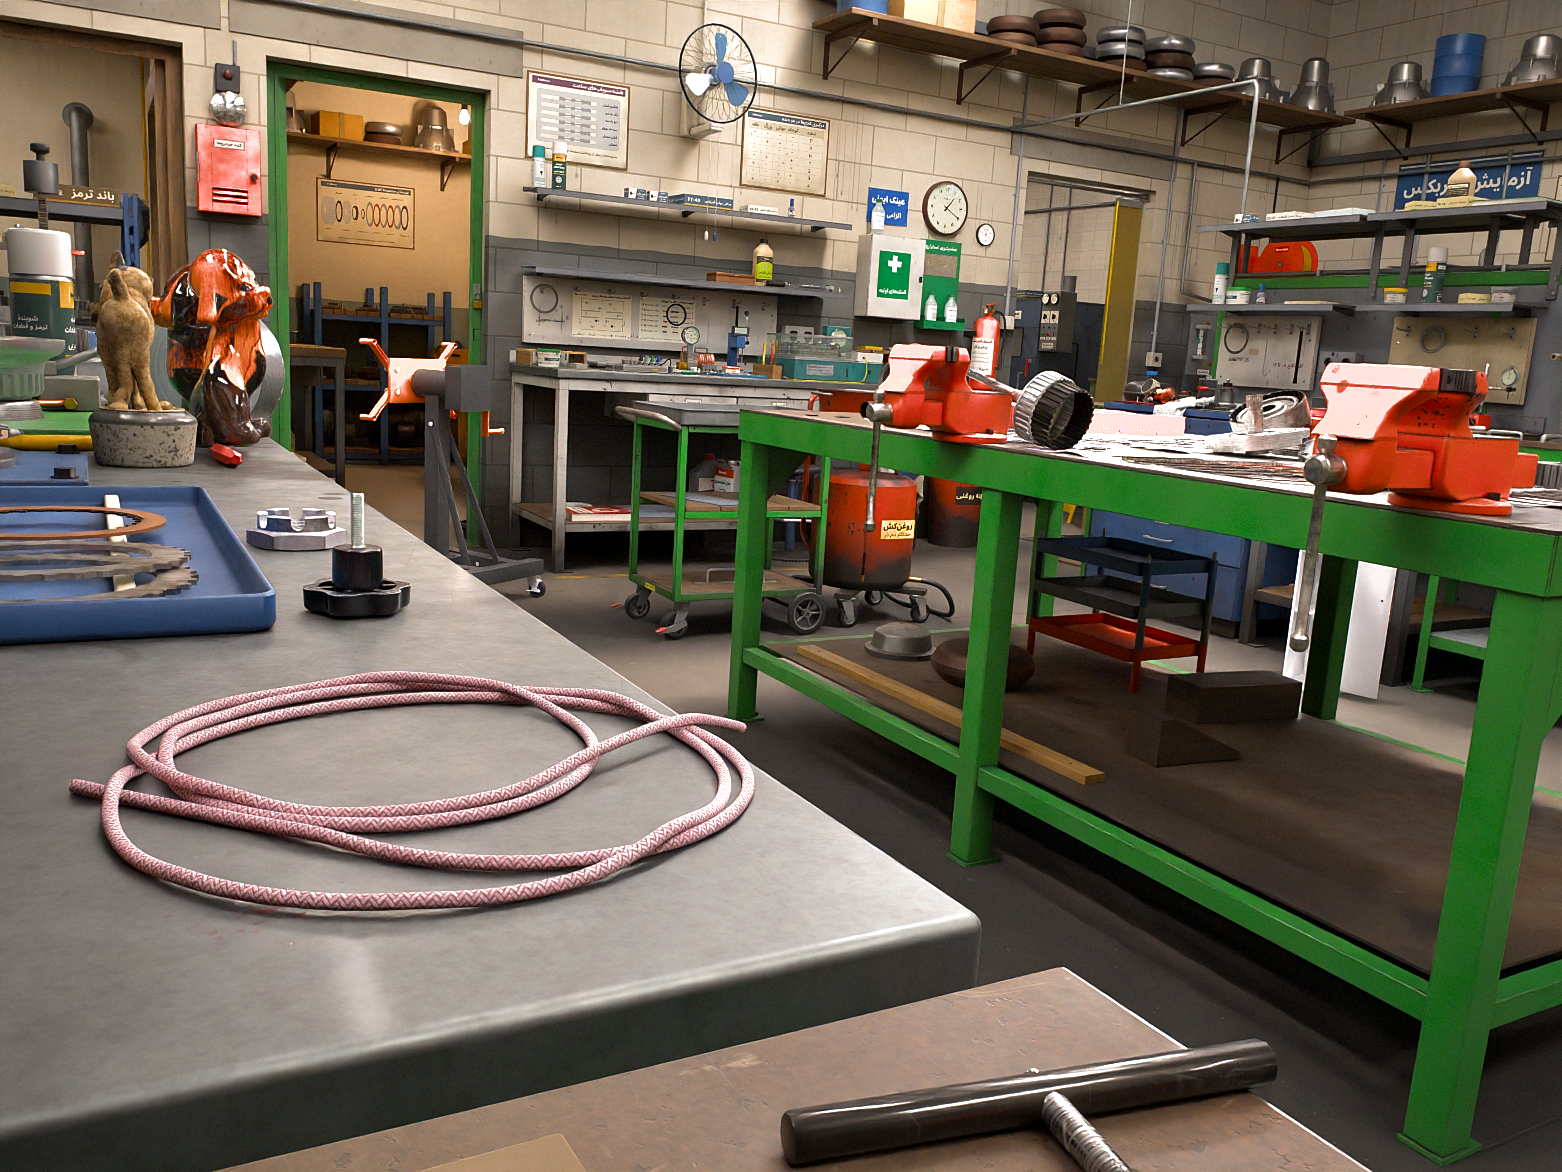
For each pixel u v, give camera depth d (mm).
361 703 405
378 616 539
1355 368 1574
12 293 1420
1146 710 2593
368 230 9489
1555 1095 1826
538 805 332
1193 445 2851
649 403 4380
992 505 2411
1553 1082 1861
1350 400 1562
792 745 3253
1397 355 4862
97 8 4800
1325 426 1565
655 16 5866
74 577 502
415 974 241
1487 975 1609
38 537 607
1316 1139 205
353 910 263
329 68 5309
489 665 470
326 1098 214
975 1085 202
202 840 297
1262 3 7673
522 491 6001
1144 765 2552
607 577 5420
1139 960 2174
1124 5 7169
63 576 502
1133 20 7220
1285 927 1859
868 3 5971
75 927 251
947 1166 193
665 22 5895
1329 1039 1947
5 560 543
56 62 8339
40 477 842
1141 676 3304
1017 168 7028
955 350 2361
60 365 1379
